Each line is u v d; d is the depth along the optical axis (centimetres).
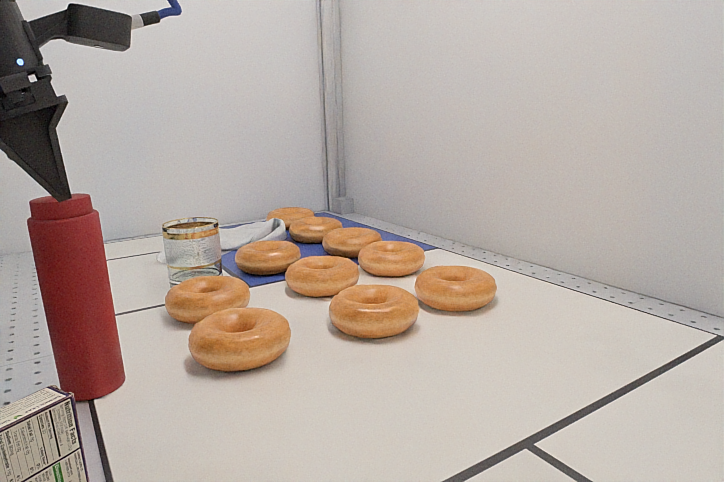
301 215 106.8
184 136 108.2
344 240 85.0
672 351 50.9
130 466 36.2
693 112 58.0
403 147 105.0
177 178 109.1
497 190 85.3
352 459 36.6
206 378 48.4
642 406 41.8
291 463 36.3
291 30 116.3
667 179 61.7
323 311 64.0
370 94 112.0
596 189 70.0
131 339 57.2
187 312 59.2
